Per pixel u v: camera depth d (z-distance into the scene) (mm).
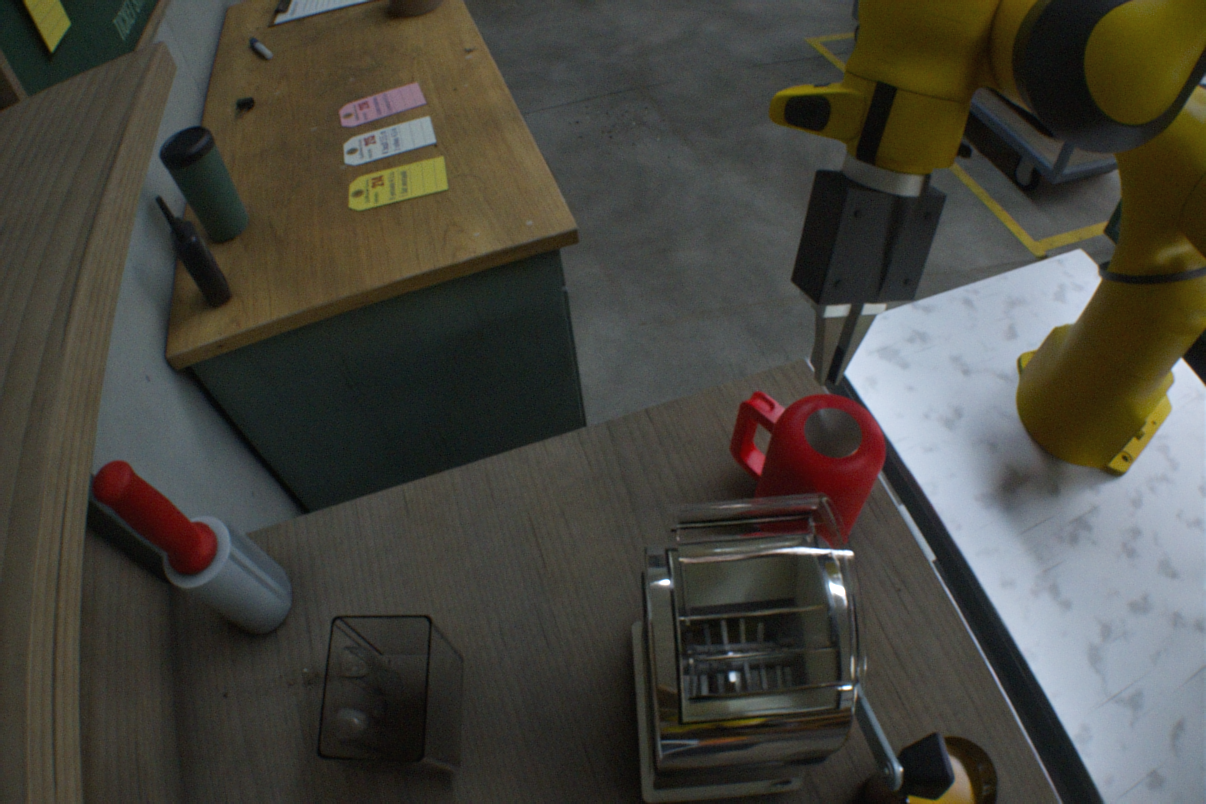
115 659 527
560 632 630
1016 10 339
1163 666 551
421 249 909
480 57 1219
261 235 958
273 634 636
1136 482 667
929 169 436
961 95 392
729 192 2299
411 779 556
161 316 859
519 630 633
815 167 2366
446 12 1361
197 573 535
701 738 356
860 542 662
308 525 705
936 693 571
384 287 882
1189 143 437
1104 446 656
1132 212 512
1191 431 697
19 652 129
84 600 512
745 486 705
